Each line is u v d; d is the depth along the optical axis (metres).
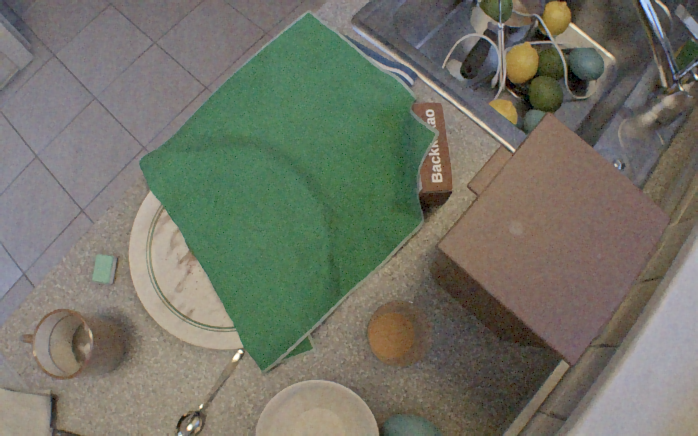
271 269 0.632
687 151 0.686
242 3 1.821
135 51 1.771
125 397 0.599
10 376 0.602
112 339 0.579
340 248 0.634
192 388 0.603
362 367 0.610
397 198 0.661
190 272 0.635
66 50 1.781
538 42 0.923
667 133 0.690
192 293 0.628
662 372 0.413
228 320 0.614
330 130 0.683
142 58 1.762
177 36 1.785
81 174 1.643
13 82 1.747
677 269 0.445
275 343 0.594
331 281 0.619
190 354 0.614
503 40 0.904
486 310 0.538
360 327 0.623
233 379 0.606
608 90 0.896
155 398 0.599
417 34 0.888
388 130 0.688
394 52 0.722
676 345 0.420
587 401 0.420
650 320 0.428
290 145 0.685
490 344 0.616
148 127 1.687
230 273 0.627
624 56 0.890
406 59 0.719
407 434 0.538
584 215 0.475
